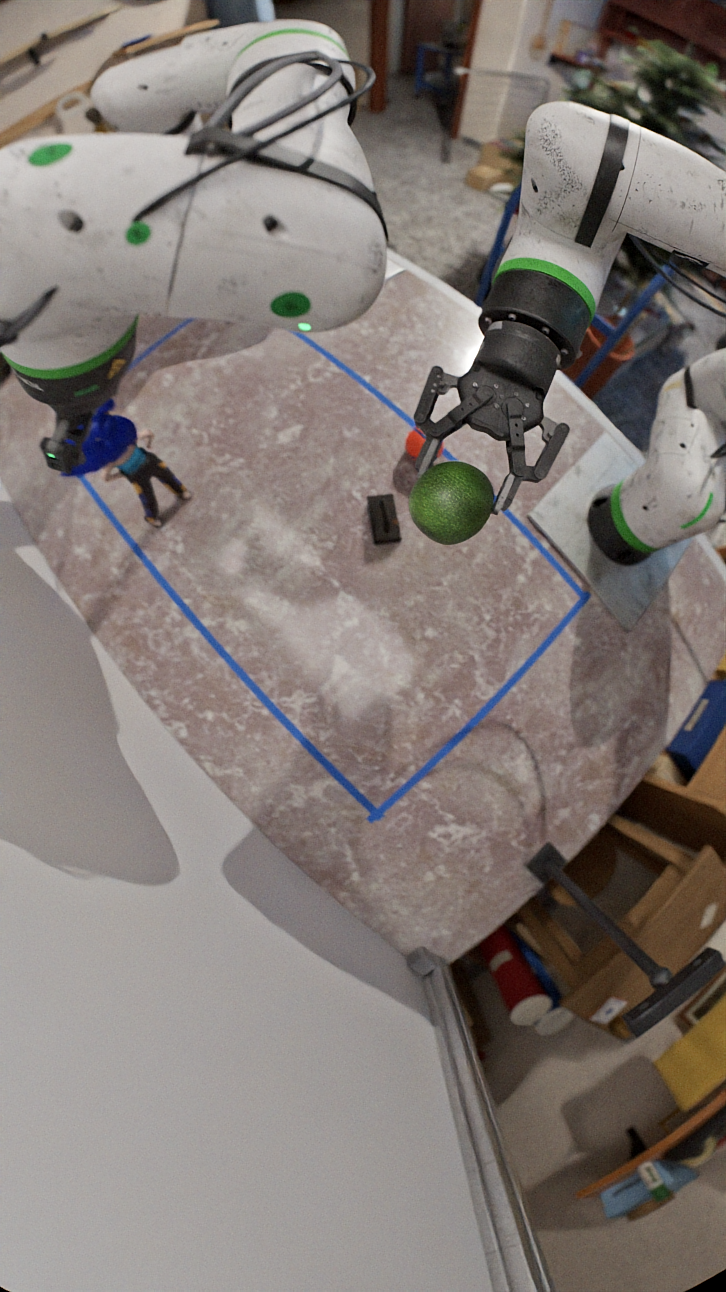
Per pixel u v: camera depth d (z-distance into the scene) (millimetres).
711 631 664
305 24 115
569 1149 356
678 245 169
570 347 291
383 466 695
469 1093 297
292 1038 288
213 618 677
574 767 649
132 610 680
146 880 349
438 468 328
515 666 665
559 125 128
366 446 699
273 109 125
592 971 612
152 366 722
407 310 726
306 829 646
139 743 552
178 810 504
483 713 659
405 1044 379
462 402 334
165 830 446
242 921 412
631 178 137
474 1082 313
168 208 109
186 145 93
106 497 698
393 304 728
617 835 1200
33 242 94
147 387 718
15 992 144
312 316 184
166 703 666
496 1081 712
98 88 139
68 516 697
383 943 612
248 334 725
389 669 667
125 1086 139
